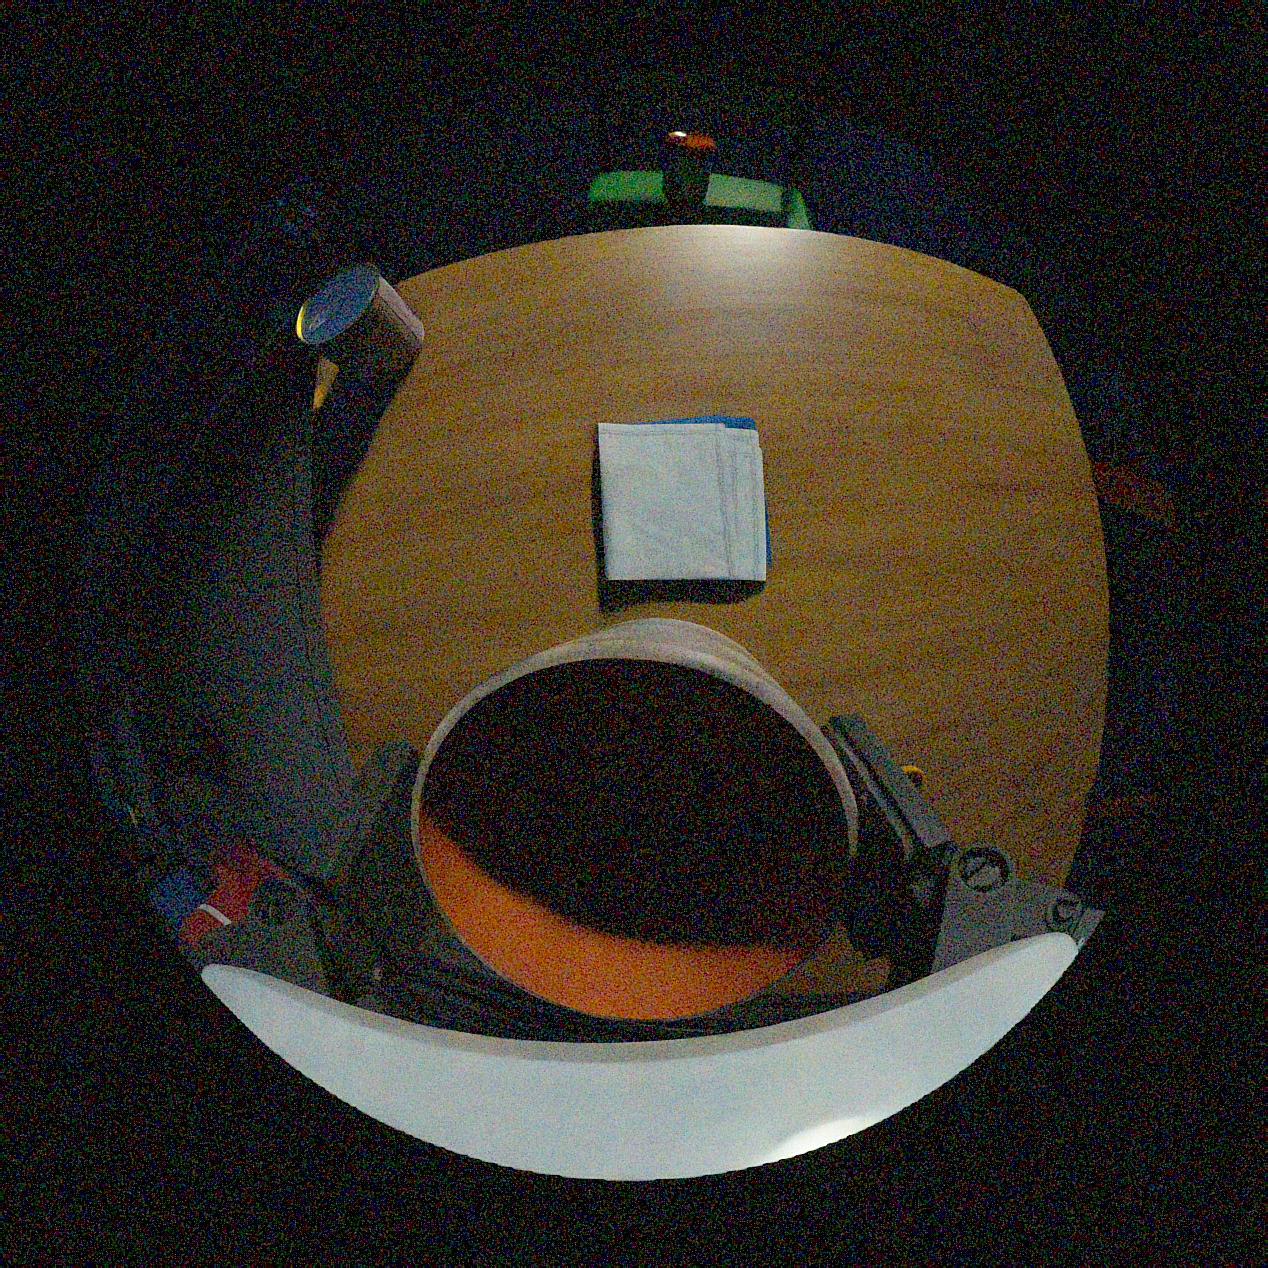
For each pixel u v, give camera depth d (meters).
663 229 0.317
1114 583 0.955
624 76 0.261
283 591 1.085
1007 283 0.577
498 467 0.334
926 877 0.055
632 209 0.580
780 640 0.340
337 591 0.341
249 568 1.082
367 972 0.053
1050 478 0.326
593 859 0.140
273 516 1.071
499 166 0.983
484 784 0.110
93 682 0.643
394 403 0.330
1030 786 0.348
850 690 0.342
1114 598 1.058
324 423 0.331
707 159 0.412
